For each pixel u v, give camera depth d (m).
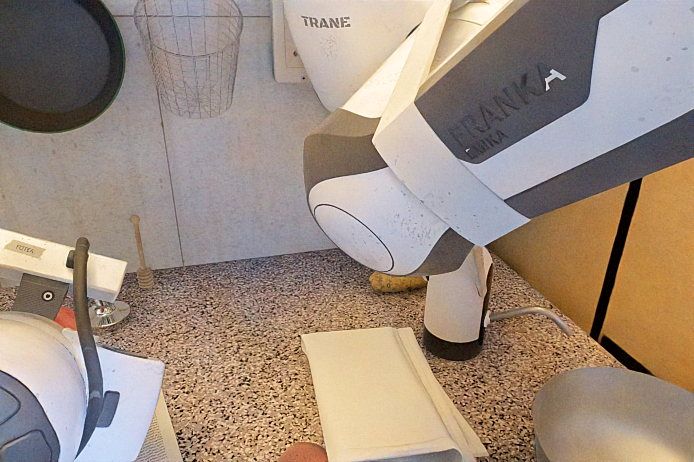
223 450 0.456
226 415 0.494
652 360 0.576
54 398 0.178
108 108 0.650
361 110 0.223
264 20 0.658
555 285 0.733
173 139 0.688
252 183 0.746
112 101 0.587
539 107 0.135
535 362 0.572
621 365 0.569
